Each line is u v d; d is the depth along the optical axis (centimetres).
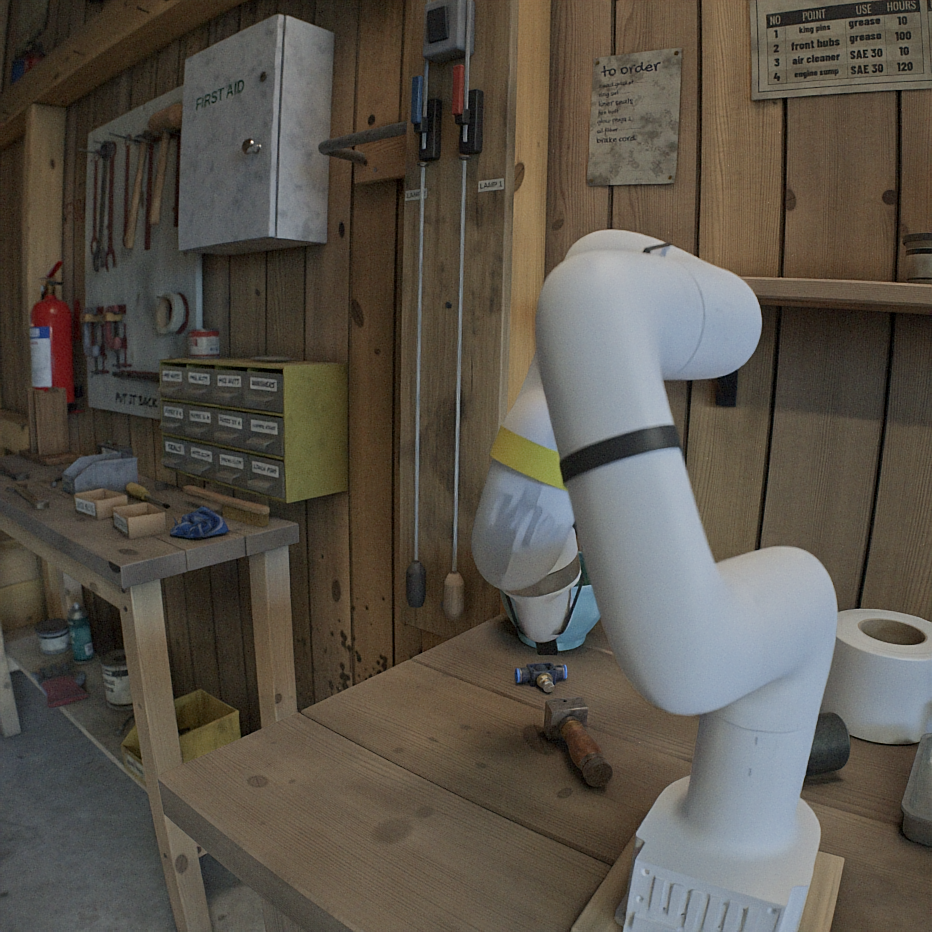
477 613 113.0
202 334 159.8
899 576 88.3
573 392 39.0
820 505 94.0
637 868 44.2
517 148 104.4
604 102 103.9
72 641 195.2
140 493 152.0
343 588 157.2
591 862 55.0
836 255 87.8
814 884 49.5
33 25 237.8
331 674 164.7
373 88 132.5
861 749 70.1
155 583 119.2
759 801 43.3
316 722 75.9
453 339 108.3
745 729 42.9
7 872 144.0
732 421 100.3
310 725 75.2
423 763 69.2
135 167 184.8
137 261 188.7
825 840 56.0
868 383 87.8
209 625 196.9
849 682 72.6
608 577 38.1
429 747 72.1
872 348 86.8
